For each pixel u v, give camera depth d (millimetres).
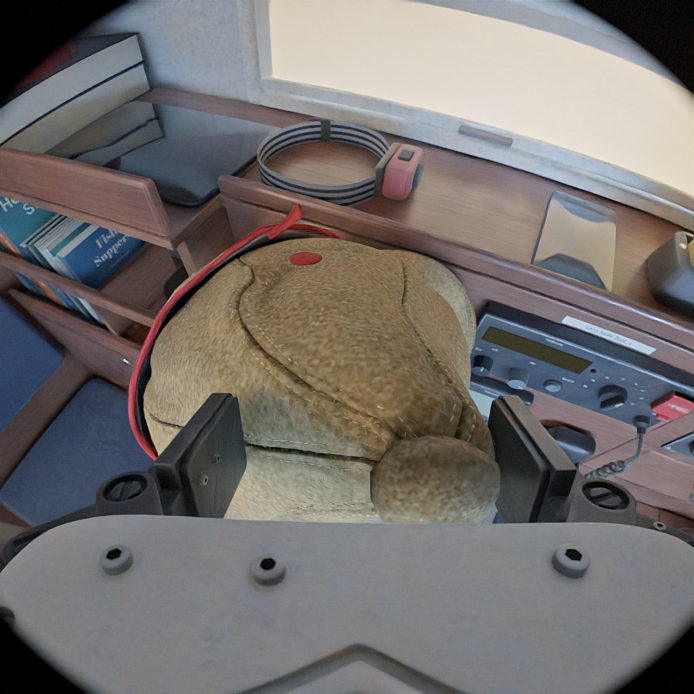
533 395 437
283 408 115
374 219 323
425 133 424
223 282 188
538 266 321
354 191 350
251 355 128
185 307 210
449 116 401
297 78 428
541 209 381
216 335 147
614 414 380
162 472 83
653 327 292
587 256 333
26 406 866
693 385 307
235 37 423
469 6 303
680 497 505
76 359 970
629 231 374
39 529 70
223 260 216
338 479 107
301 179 384
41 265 611
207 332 154
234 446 116
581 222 361
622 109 325
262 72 436
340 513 120
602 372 337
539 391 401
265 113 463
